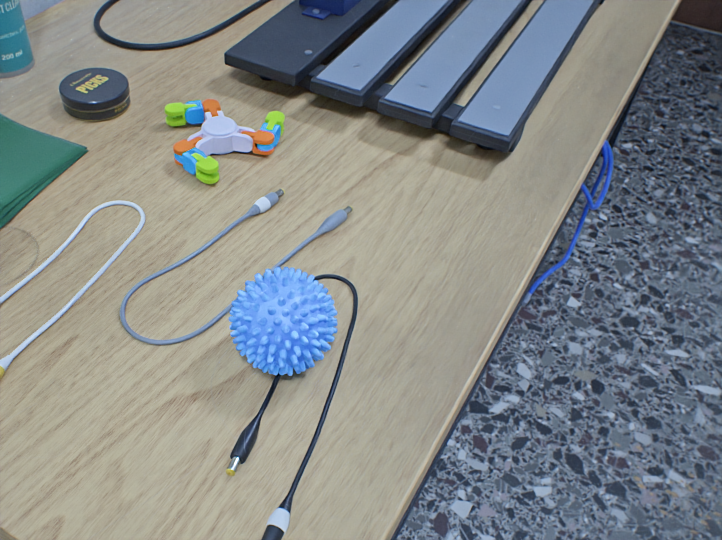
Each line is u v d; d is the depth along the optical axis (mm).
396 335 456
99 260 497
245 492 377
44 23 744
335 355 443
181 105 604
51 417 406
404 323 463
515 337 1605
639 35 757
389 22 684
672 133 2203
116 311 464
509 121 567
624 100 667
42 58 692
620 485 1352
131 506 370
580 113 646
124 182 559
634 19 784
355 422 409
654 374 1541
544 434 1428
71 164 571
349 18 691
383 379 431
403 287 486
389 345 450
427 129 622
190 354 441
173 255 503
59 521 363
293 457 392
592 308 1674
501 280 493
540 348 1584
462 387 428
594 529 1289
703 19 2681
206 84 666
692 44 2620
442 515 1301
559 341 1600
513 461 1383
